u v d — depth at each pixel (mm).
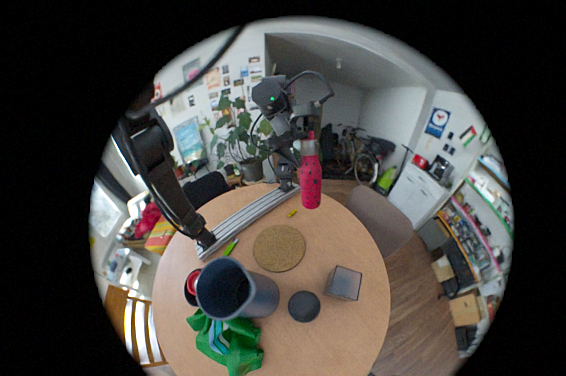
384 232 497
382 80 787
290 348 200
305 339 218
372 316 245
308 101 2012
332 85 1602
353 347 194
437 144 840
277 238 401
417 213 1214
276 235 409
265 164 1590
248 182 1287
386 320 230
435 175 895
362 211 573
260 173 1246
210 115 779
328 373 150
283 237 404
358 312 258
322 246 397
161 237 671
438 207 921
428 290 796
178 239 380
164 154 81
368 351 179
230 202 540
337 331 229
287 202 537
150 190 65
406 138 1283
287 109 189
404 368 329
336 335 222
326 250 387
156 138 54
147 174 66
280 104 158
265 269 334
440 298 684
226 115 650
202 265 324
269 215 483
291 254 365
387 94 1097
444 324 455
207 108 687
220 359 143
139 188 947
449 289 636
